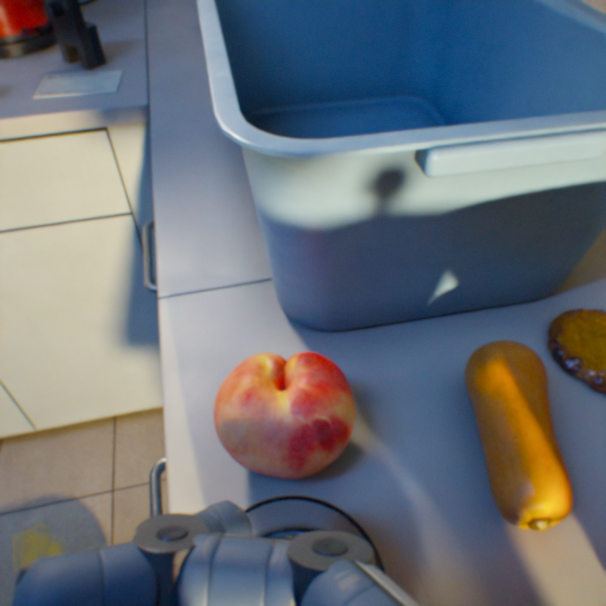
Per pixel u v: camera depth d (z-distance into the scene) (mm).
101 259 969
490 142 300
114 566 98
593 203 385
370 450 378
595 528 337
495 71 590
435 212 359
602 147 312
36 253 927
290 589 96
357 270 392
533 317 469
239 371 340
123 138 817
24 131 767
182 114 755
